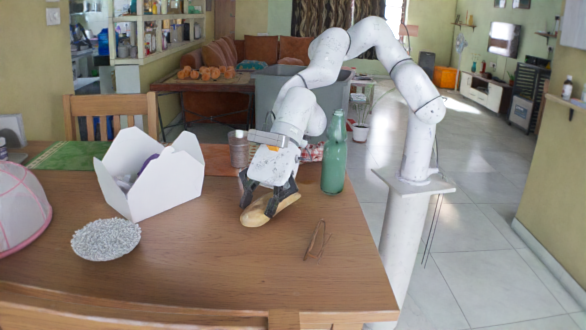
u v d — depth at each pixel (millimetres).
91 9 7022
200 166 895
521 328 1413
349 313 583
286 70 2488
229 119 3906
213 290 619
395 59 1072
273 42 5639
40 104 1537
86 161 1109
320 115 906
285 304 597
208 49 3876
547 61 4220
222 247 740
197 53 3947
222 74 3467
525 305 1551
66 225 767
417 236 1265
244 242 760
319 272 679
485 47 6076
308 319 586
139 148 930
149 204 811
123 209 801
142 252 704
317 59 960
